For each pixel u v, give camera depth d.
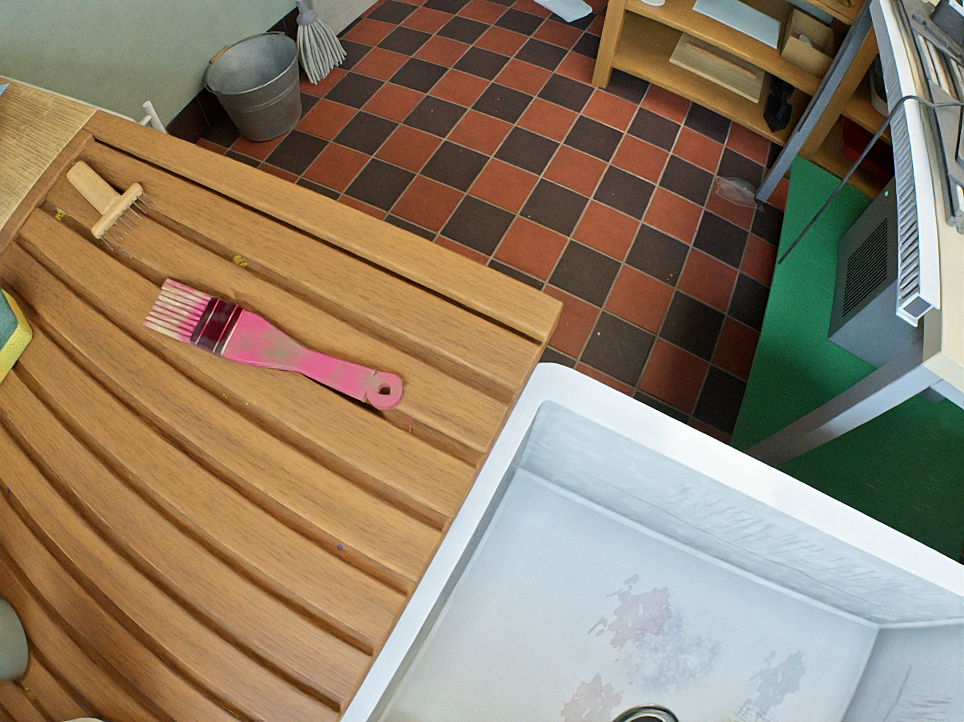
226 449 0.344
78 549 0.309
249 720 0.282
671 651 0.532
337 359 0.362
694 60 1.614
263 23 1.582
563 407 0.402
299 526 0.335
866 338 1.044
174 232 0.410
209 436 0.347
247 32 1.540
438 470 0.344
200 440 0.345
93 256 0.400
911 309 0.430
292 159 1.566
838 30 1.435
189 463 0.339
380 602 0.312
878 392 0.494
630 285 1.423
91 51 1.022
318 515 0.331
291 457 0.344
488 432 0.354
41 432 0.340
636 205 1.523
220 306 0.373
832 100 1.265
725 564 0.568
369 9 1.878
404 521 0.331
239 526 0.325
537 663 0.529
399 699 0.510
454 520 0.360
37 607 0.286
